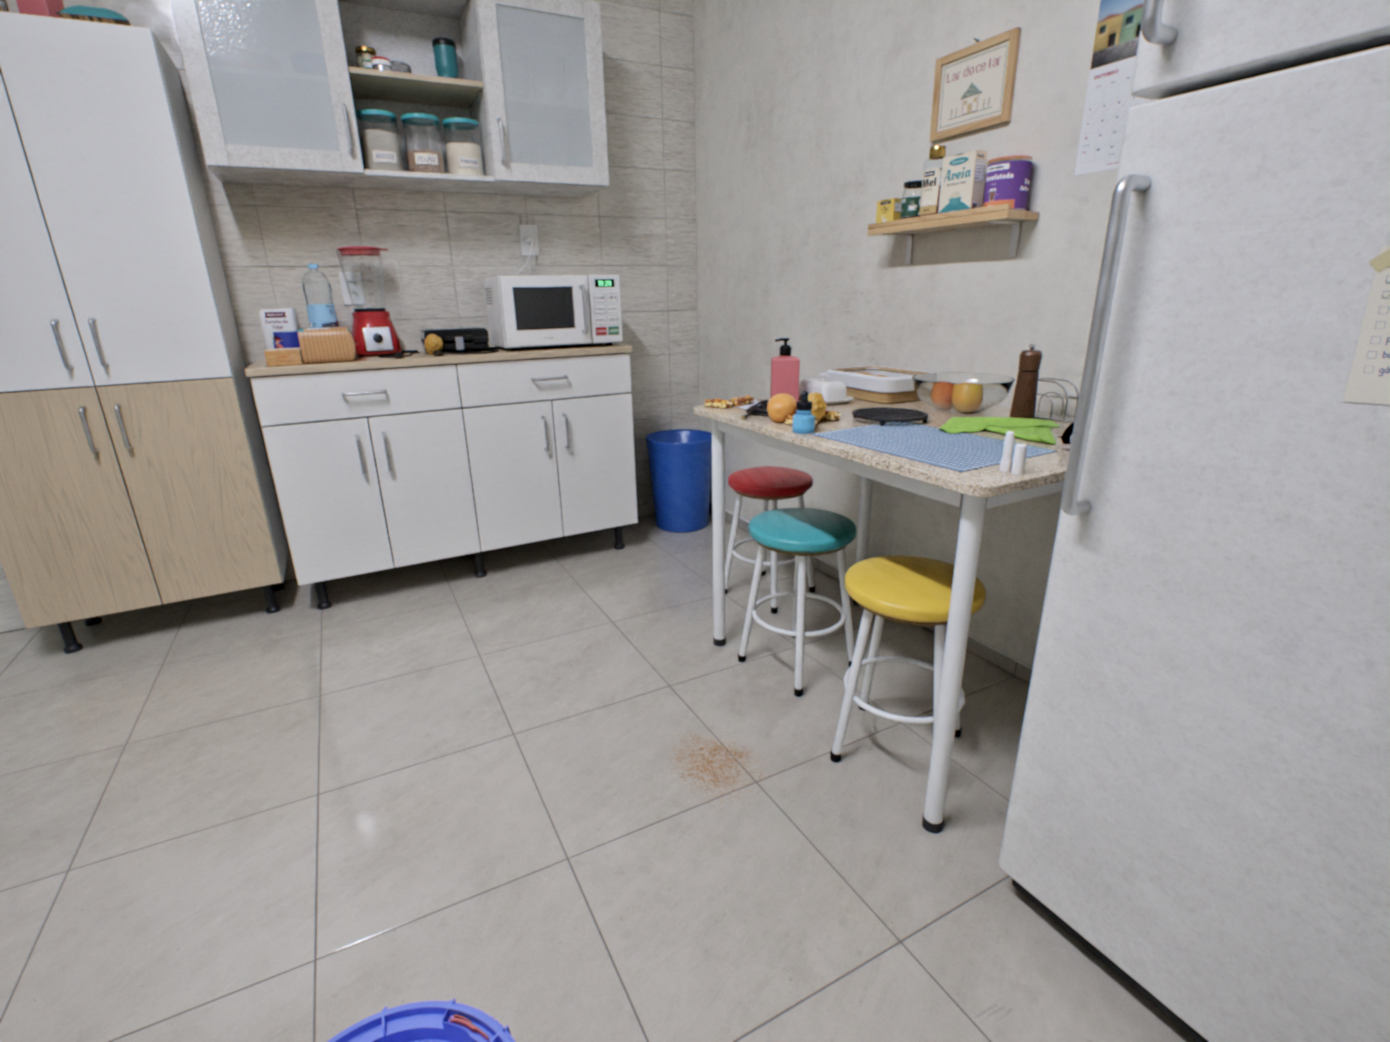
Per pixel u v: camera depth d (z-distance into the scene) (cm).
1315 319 66.4
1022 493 116.3
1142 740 89.8
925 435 141.5
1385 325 61.9
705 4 267.3
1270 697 75.5
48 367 185.5
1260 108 67.3
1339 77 61.7
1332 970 74.3
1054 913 112.8
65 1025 100.5
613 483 272.4
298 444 215.1
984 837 132.5
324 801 146.2
